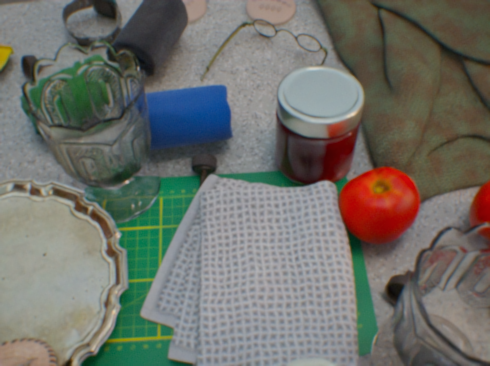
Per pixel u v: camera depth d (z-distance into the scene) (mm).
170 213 529
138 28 592
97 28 674
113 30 645
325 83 503
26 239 501
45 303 468
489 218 467
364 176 487
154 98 538
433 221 521
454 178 541
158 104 534
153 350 459
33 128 593
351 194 479
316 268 463
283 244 481
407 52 592
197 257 490
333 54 641
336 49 635
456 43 614
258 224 492
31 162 569
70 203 519
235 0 695
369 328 464
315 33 660
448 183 538
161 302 478
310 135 485
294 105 487
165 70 634
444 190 534
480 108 582
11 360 422
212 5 691
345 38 632
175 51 650
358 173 552
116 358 456
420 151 553
